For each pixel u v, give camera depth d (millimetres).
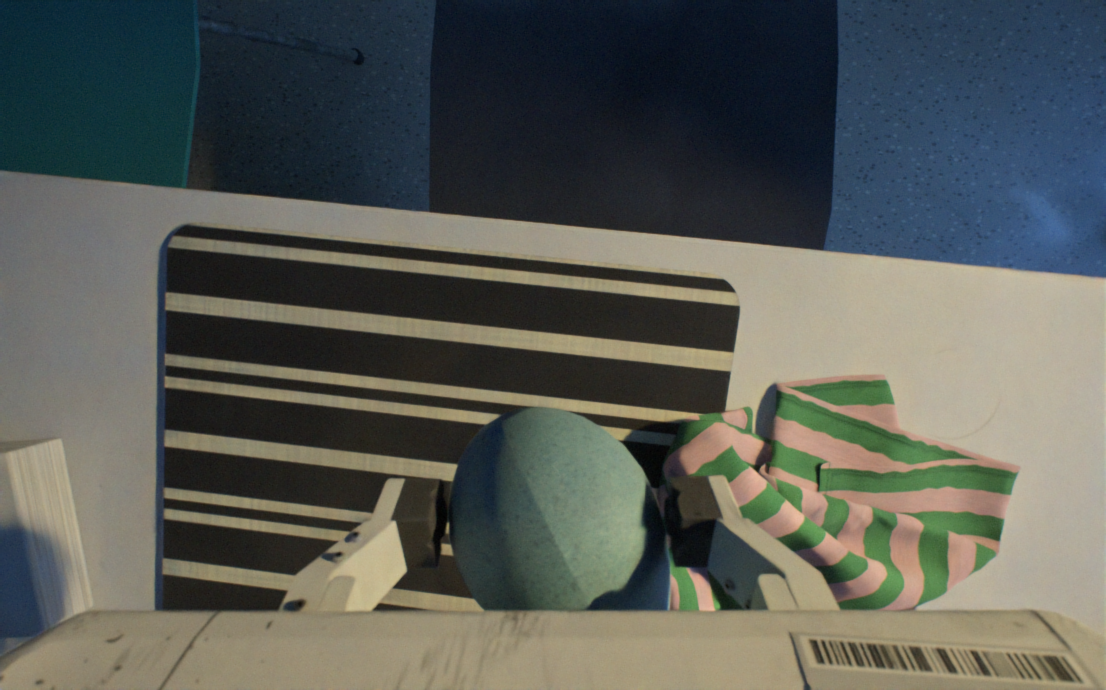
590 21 593
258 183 1079
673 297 328
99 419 366
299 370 348
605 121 602
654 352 333
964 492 333
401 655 91
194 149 1078
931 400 331
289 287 342
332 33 1034
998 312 322
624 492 134
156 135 629
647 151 601
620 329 332
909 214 1012
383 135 1052
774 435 330
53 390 365
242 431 356
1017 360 325
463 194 612
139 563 377
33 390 366
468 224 334
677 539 136
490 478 135
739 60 589
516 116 607
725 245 327
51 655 93
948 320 324
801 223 592
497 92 606
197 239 341
